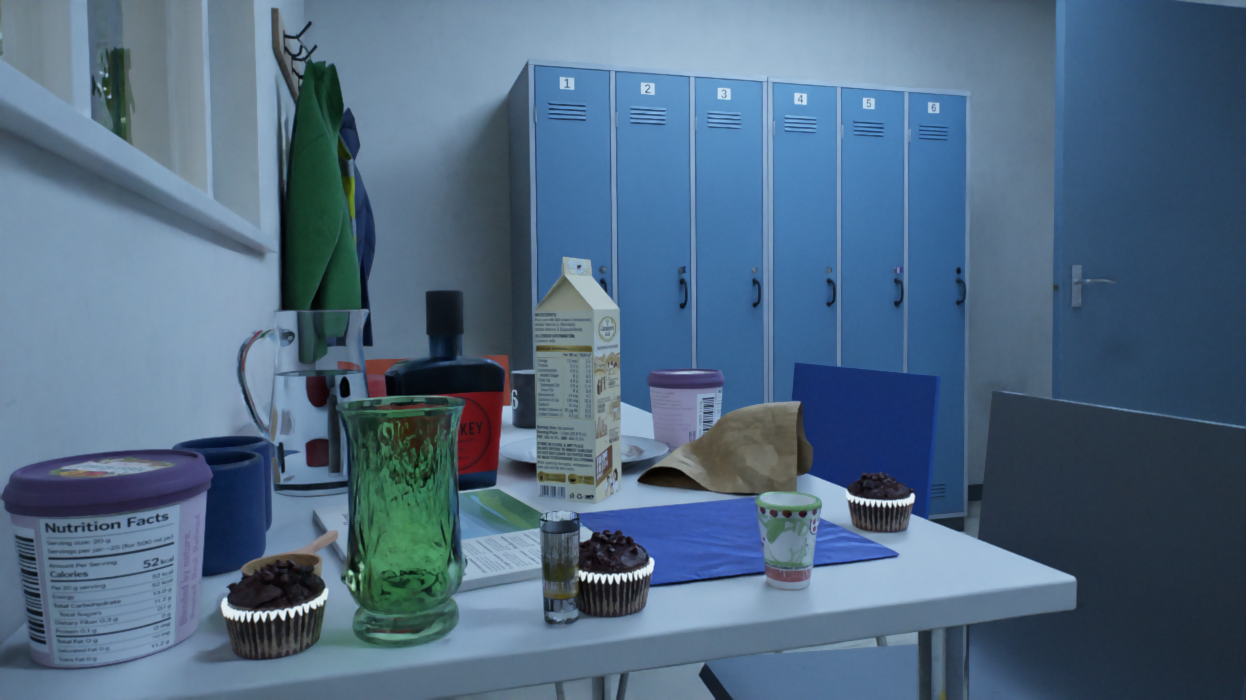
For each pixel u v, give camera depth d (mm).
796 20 3582
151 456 567
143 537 495
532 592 610
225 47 1737
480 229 3235
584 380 879
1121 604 967
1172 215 3041
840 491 926
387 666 487
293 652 503
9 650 515
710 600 589
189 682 468
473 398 947
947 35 3798
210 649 513
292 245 2089
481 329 3251
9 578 548
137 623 497
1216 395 3125
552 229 2857
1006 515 1170
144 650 502
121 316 800
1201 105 3055
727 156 3030
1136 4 2965
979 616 603
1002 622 1144
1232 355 3136
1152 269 3028
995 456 1203
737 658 1144
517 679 508
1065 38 2897
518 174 3055
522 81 2929
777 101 3077
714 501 872
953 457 3357
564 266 883
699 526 774
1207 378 3111
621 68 2904
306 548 626
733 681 1077
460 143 3201
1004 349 3953
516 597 599
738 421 964
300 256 2080
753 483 913
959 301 3318
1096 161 2949
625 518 806
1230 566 841
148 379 888
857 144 3179
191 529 525
